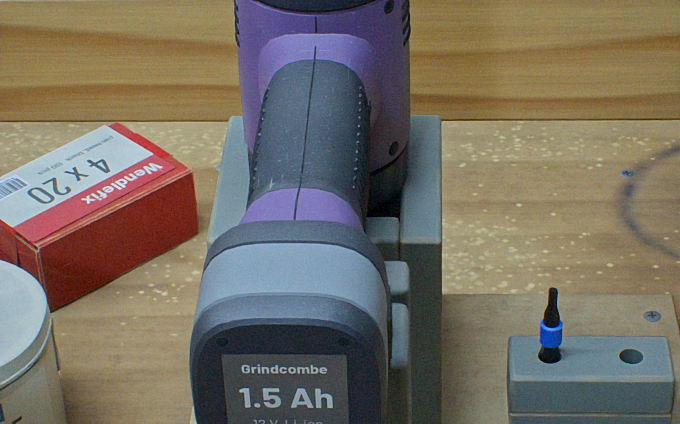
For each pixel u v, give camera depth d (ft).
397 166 1.884
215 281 1.386
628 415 2.025
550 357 2.014
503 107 2.646
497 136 2.628
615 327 2.189
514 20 2.552
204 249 2.409
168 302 2.312
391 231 1.853
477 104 2.645
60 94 2.666
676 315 2.256
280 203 1.480
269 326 1.337
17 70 2.643
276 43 1.744
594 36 2.563
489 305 2.234
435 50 2.589
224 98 2.658
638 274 2.332
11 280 2.032
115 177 2.352
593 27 2.554
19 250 2.272
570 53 2.583
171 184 2.351
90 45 2.610
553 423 2.037
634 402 2.012
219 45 2.600
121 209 2.305
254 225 1.431
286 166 1.550
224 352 1.356
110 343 2.244
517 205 2.475
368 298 1.374
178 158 2.604
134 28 2.588
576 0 2.528
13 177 2.359
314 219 1.459
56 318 2.291
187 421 2.114
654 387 1.996
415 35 2.575
